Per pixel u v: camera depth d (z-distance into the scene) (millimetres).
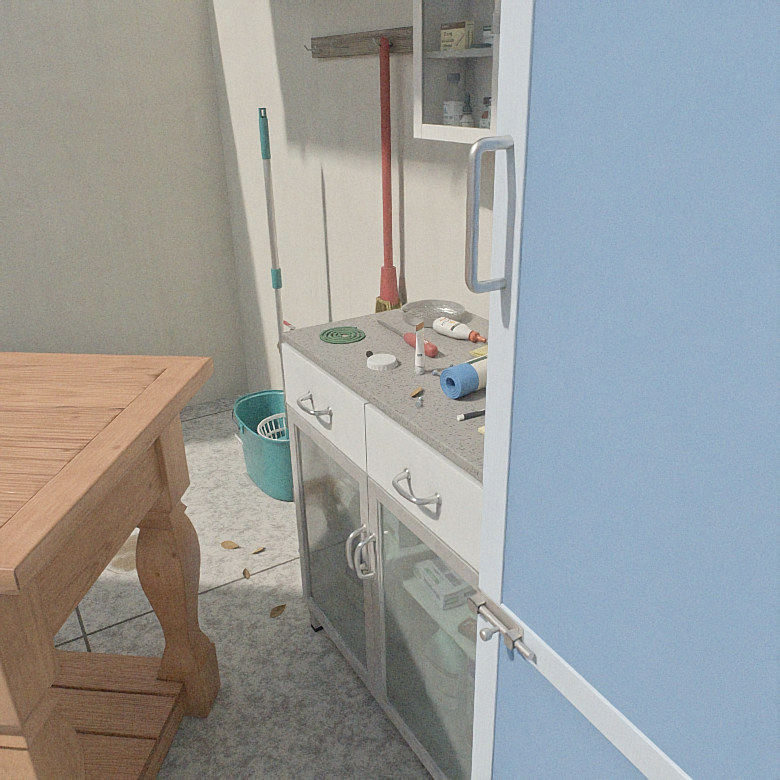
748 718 594
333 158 2221
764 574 549
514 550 844
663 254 567
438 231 1819
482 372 1303
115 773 1469
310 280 2583
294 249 2646
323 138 2249
